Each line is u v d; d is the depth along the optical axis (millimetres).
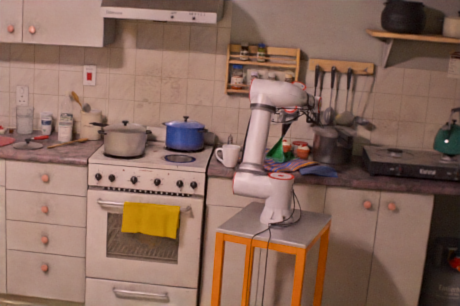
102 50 4370
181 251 3895
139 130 3927
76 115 4475
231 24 4237
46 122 4383
